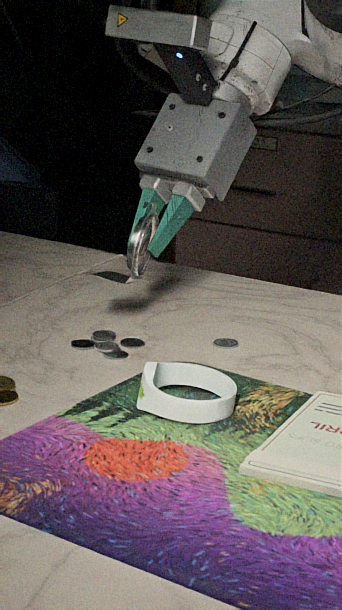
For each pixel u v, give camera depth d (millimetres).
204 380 987
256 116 1179
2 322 1140
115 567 743
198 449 893
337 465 858
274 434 903
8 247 1365
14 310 1171
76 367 1040
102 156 6090
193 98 1121
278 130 2294
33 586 722
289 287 1250
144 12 1050
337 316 1171
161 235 1101
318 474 844
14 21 5615
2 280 1255
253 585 725
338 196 2263
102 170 5754
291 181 2302
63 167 5862
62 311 1171
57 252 1350
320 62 1154
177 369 986
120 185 5616
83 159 6020
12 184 2337
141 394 947
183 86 1113
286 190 2312
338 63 1133
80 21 5643
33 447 892
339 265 2298
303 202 2301
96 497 822
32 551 759
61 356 1063
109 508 808
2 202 2328
